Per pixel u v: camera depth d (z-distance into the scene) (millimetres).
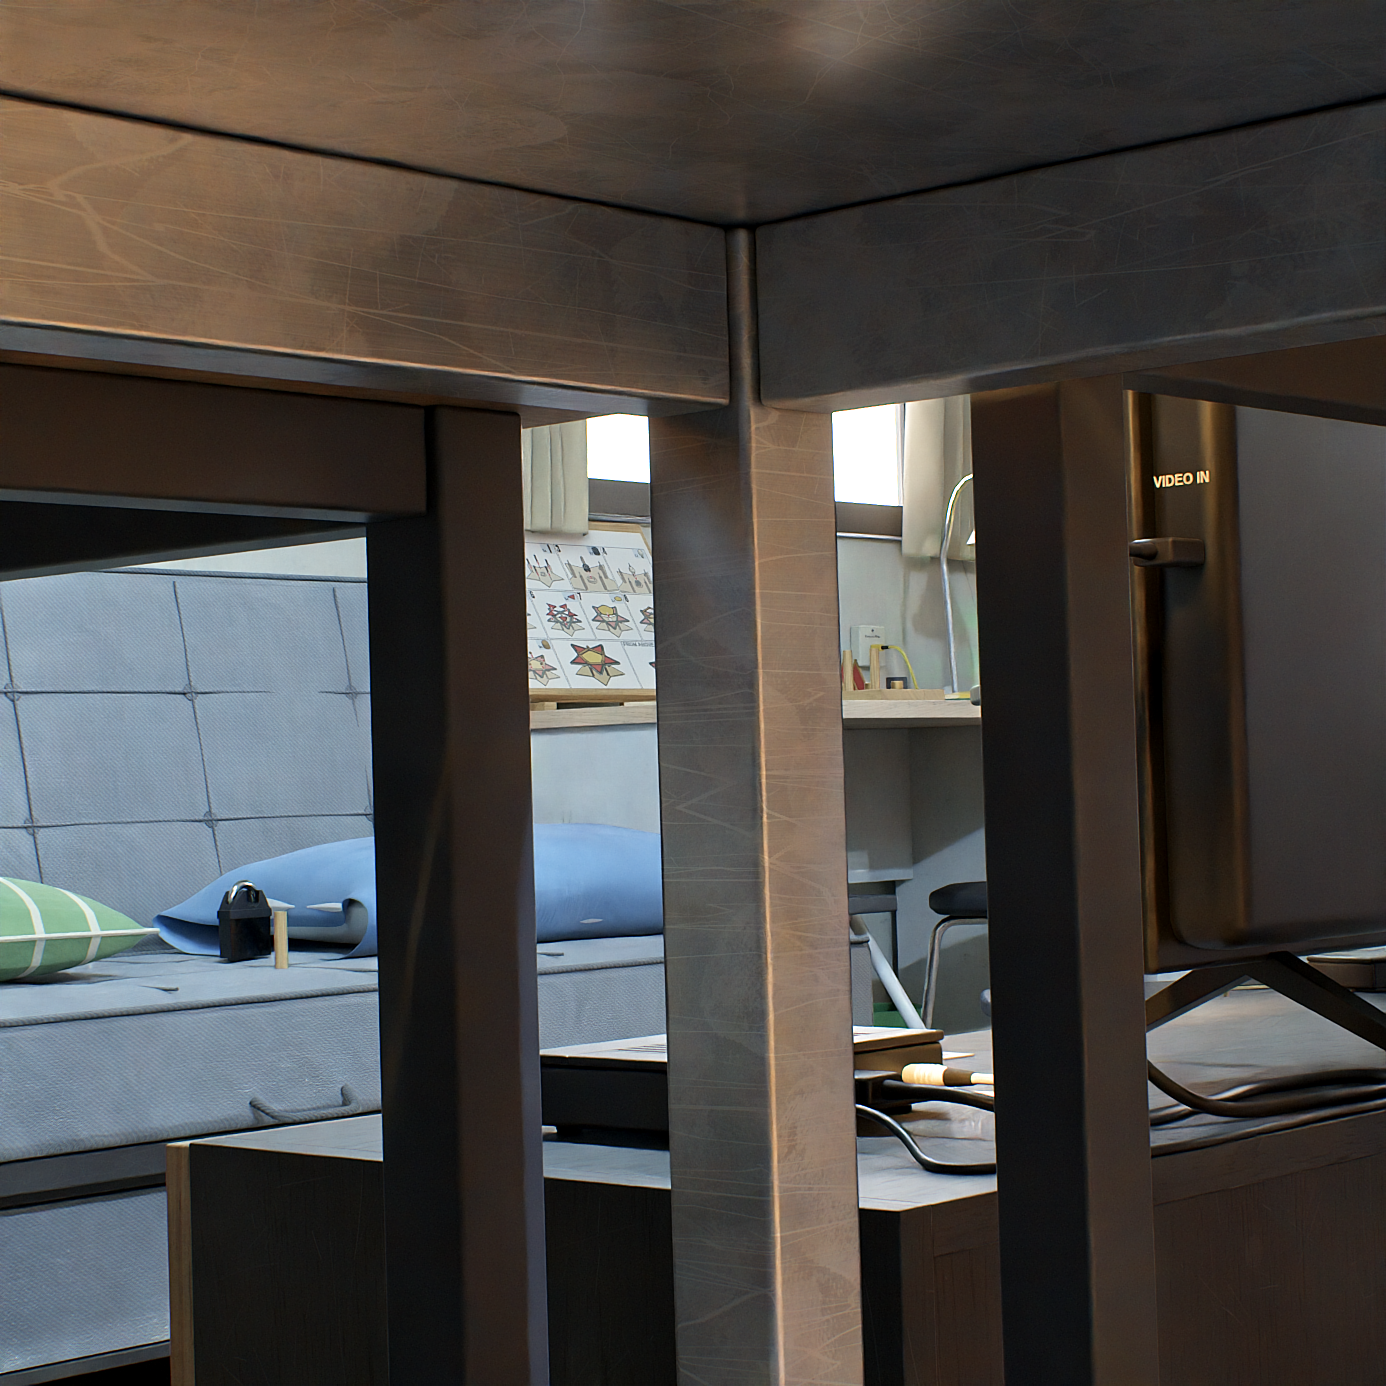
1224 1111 1046
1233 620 1156
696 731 715
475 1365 764
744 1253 703
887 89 574
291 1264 1044
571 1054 1066
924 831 4968
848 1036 722
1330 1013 1212
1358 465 1232
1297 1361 1035
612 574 4447
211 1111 2817
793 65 553
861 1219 865
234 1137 1094
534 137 607
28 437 678
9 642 3478
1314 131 603
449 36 524
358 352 618
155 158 580
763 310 706
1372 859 1226
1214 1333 996
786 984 705
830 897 719
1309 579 1198
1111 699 804
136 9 500
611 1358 935
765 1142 699
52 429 683
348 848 3349
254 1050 2860
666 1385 919
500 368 649
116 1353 2783
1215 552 1156
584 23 518
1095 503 802
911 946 4986
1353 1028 1205
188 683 3663
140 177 577
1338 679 1212
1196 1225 991
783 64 552
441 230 637
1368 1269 1075
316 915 3283
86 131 568
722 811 709
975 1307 897
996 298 658
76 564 891
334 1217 1028
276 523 822
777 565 710
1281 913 1170
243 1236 1062
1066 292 645
